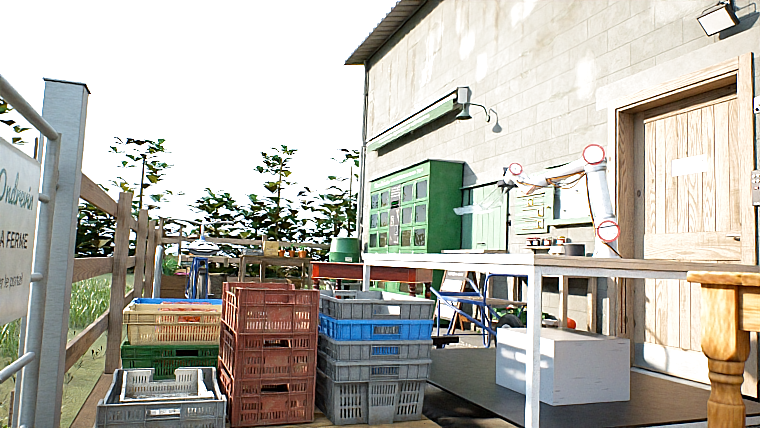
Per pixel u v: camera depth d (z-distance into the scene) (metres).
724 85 3.803
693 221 3.998
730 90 3.782
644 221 4.418
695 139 4.029
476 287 5.429
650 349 4.265
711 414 1.194
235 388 1.975
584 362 2.211
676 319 4.075
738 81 3.553
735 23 3.522
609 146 4.584
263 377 2.021
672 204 4.180
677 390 2.510
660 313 4.214
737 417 1.163
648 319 4.317
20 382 1.466
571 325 4.558
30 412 1.392
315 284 4.615
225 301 2.385
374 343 2.087
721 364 1.184
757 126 3.417
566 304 4.485
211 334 2.753
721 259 3.760
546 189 5.329
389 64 9.831
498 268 2.001
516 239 5.783
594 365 2.228
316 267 4.619
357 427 2.048
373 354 2.099
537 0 5.722
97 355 3.887
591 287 4.587
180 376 2.338
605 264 1.905
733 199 3.717
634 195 4.529
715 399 1.191
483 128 6.582
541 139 5.497
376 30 9.535
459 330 6.476
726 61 3.627
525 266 1.852
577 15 5.108
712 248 3.830
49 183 1.443
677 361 4.029
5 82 1.003
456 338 4.009
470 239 6.635
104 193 2.872
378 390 2.094
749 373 3.336
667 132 4.270
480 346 5.251
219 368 2.397
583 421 1.937
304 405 2.070
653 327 4.266
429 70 8.177
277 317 2.055
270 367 2.207
